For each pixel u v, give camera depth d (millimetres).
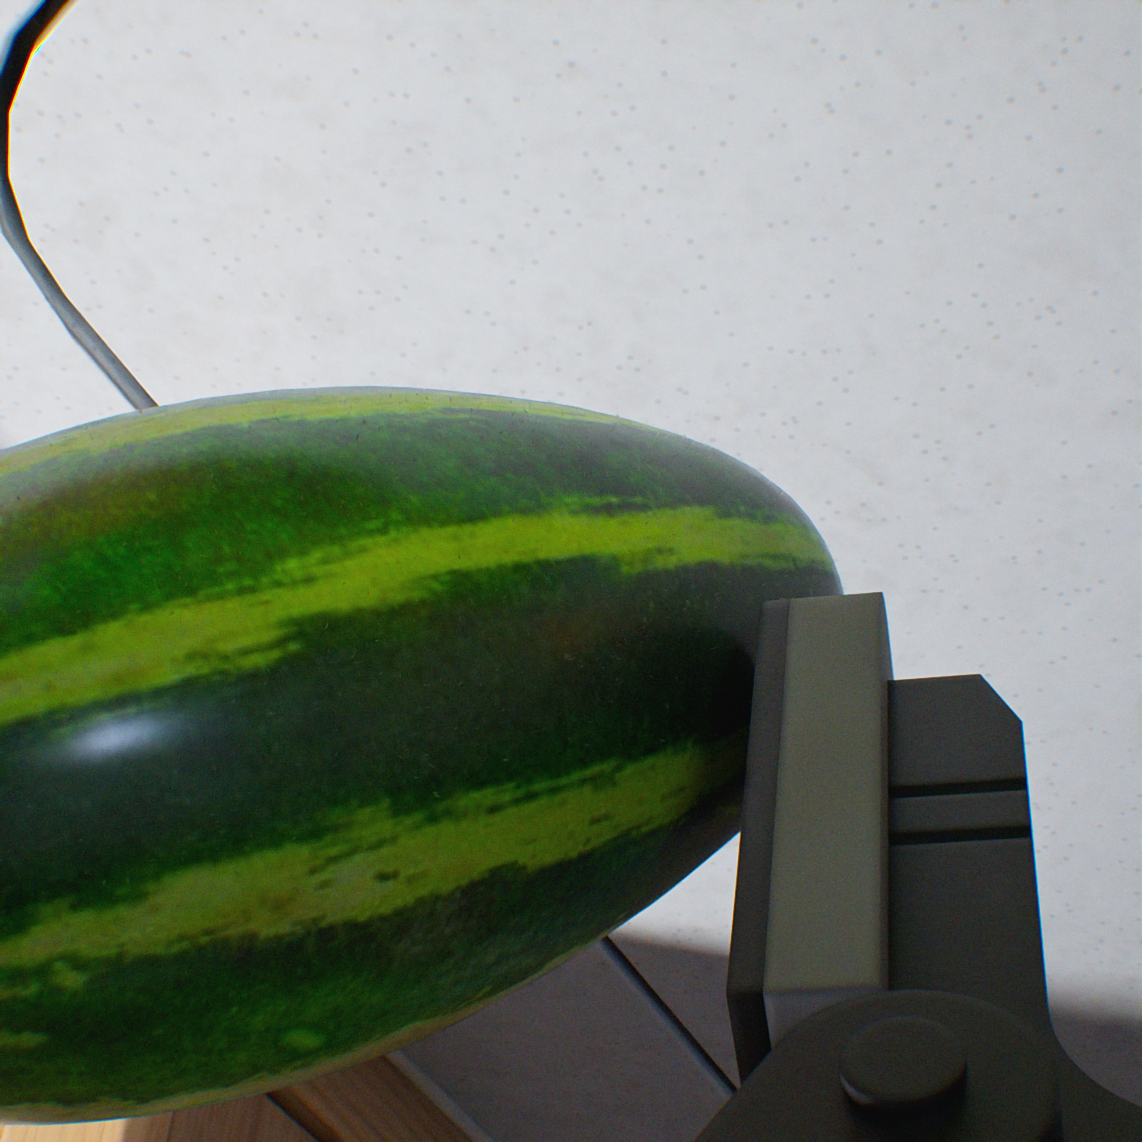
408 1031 132
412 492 127
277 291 253
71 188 244
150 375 264
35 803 116
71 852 116
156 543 121
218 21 227
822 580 145
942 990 107
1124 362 250
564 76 228
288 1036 125
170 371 263
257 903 120
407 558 125
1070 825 312
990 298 245
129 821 117
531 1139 391
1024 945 108
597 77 228
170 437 128
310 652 121
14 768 116
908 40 222
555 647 127
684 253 244
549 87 229
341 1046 129
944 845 116
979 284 243
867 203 237
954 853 115
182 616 119
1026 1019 104
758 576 139
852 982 102
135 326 259
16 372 266
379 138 236
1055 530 270
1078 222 236
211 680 119
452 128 234
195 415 131
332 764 120
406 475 128
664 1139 387
